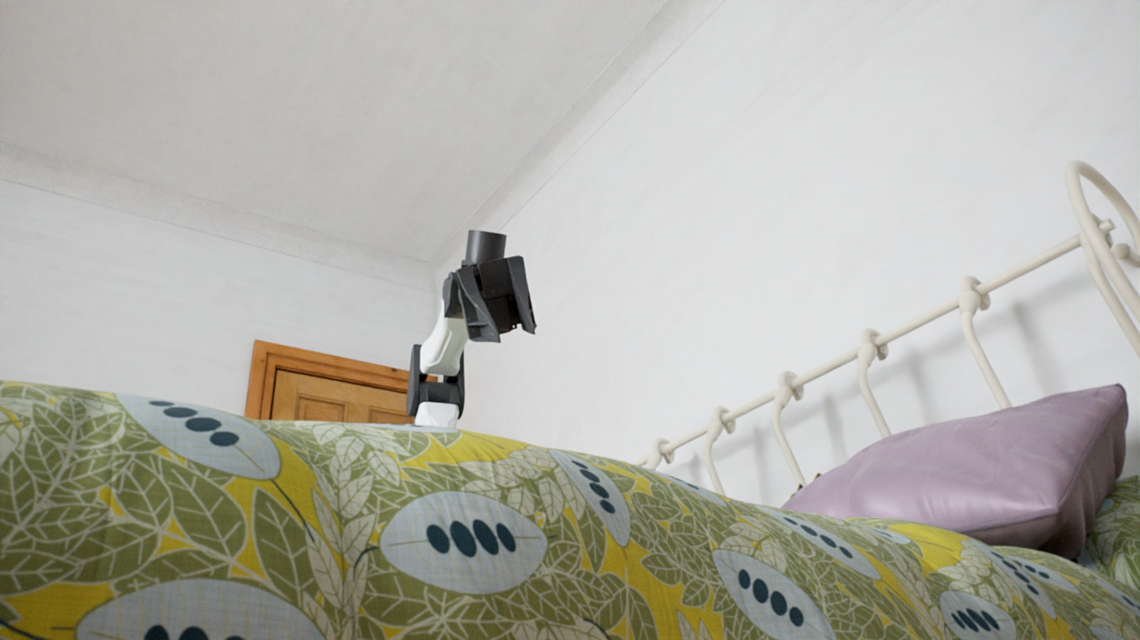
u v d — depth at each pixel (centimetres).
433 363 144.2
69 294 294.5
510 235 334.5
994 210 163.2
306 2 254.1
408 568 38.6
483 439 49.7
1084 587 77.1
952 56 179.6
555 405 277.0
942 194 173.6
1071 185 126.5
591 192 289.8
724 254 224.7
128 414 38.9
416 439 47.0
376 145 309.4
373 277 368.1
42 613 29.8
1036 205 156.4
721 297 221.6
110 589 31.4
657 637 44.5
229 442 39.7
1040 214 155.4
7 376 272.2
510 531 42.6
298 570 35.8
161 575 32.6
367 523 39.8
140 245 316.7
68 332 288.6
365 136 305.0
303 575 35.9
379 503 40.8
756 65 232.4
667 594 46.7
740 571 50.9
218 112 290.7
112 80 275.6
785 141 215.6
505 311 116.1
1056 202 153.4
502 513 43.2
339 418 329.9
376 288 366.3
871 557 61.5
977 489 99.3
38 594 30.1
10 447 33.9
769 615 49.0
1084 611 72.8
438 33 266.9
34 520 31.8
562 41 272.7
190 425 39.8
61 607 30.2
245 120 294.7
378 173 322.8
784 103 219.4
